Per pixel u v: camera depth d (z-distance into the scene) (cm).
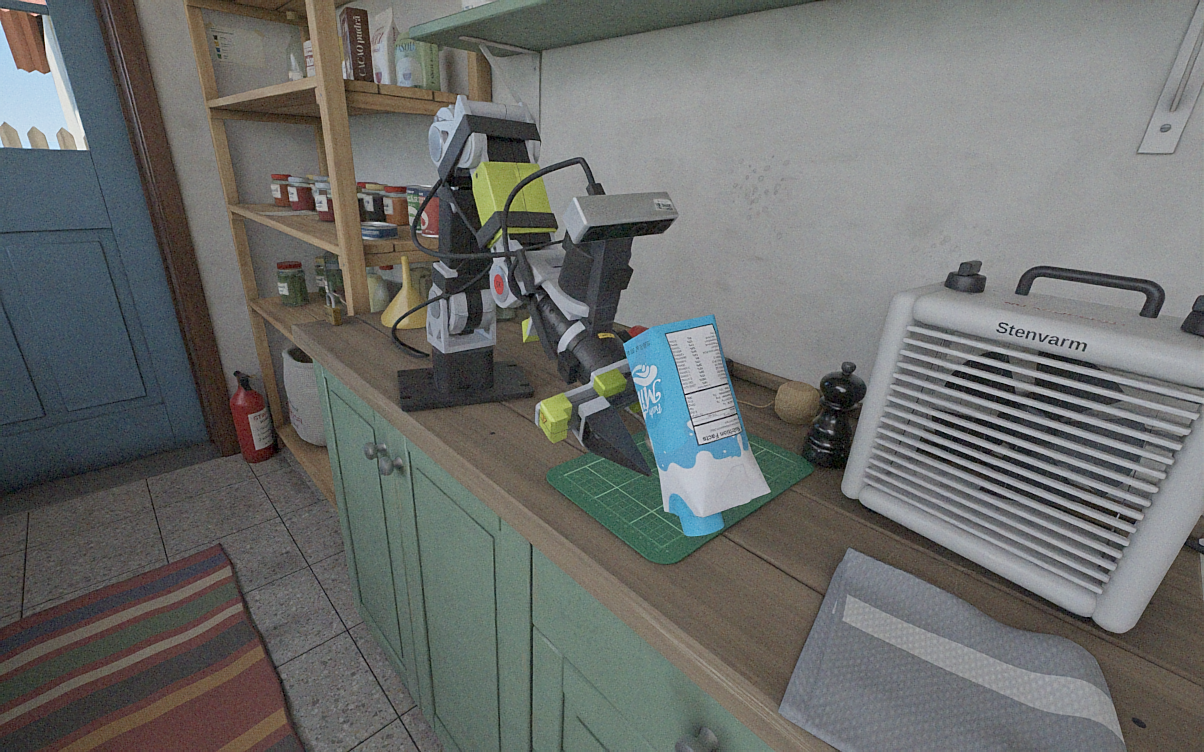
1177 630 40.0
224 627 130.8
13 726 106.7
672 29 80.3
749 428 68.1
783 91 70.4
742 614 39.6
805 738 31.6
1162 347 33.3
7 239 159.4
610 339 46.0
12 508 169.7
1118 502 53.8
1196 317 35.2
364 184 150.7
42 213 162.1
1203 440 32.4
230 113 167.0
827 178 68.9
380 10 142.9
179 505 175.5
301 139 189.5
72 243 168.9
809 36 66.5
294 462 202.5
